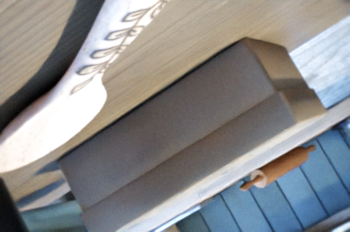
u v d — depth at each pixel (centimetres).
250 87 41.8
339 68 170.4
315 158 220.3
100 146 45.8
